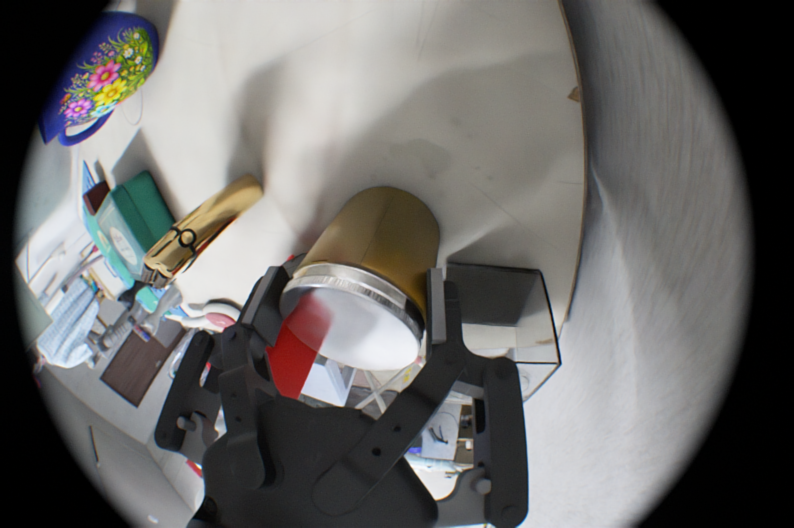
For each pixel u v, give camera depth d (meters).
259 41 0.109
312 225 0.197
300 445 0.061
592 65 0.081
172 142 0.175
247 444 0.054
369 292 0.092
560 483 0.147
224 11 0.093
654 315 0.070
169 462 2.113
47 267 0.477
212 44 0.110
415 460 0.820
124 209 0.177
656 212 0.066
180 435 0.060
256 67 0.122
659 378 0.057
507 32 0.083
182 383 0.073
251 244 0.235
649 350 0.071
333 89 0.126
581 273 0.180
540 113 0.104
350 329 0.107
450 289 0.106
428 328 0.090
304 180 0.172
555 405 0.241
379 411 3.368
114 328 1.245
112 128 0.177
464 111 0.117
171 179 0.207
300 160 0.162
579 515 0.079
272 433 0.064
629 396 0.081
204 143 0.169
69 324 0.588
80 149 0.229
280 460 0.057
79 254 1.021
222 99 0.140
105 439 1.348
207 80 0.130
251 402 0.067
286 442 0.062
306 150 0.156
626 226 0.097
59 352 0.471
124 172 0.226
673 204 0.053
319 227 0.197
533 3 0.067
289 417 0.068
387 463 0.053
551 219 0.141
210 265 0.291
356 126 0.138
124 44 0.068
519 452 0.052
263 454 0.054
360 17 0.094
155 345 3.374
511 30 0.081
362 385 2.669
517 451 0.053
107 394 2.098
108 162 0.224
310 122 0.142
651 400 0.059
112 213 0.186
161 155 0.189
